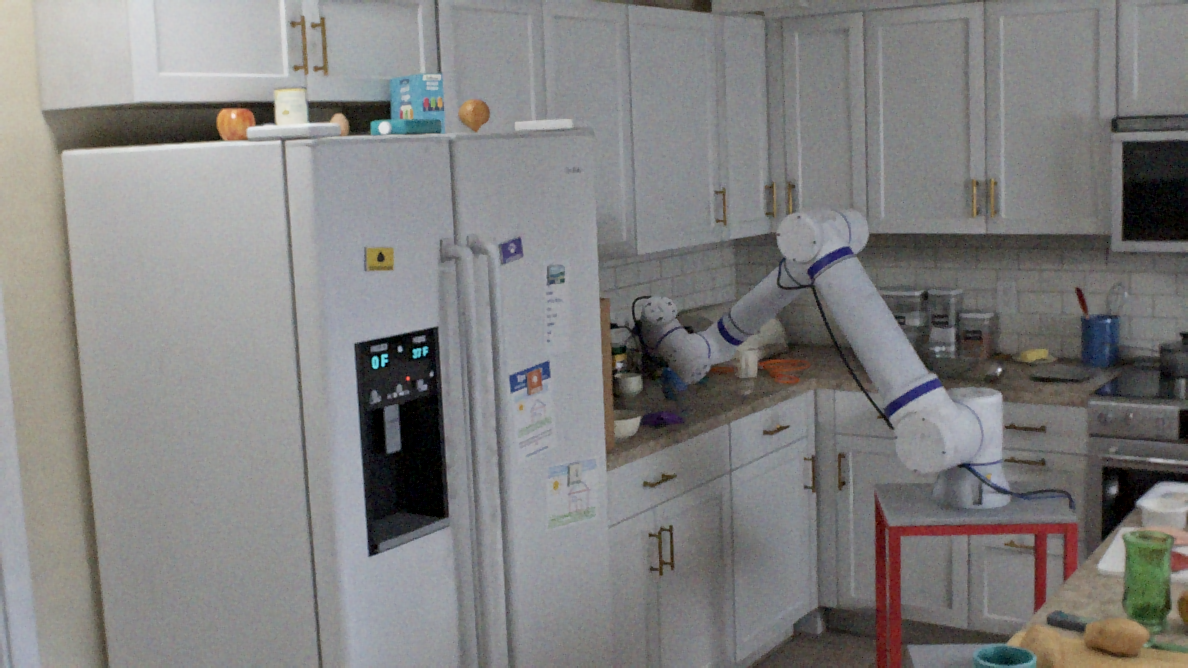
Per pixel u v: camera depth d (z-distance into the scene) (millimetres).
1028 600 4334
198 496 2762
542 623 3106
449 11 3464
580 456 3206
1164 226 4173
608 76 4089
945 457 3328
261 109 3391
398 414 2788
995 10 4439
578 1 3930
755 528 4333
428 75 3129
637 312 4865
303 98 2878
